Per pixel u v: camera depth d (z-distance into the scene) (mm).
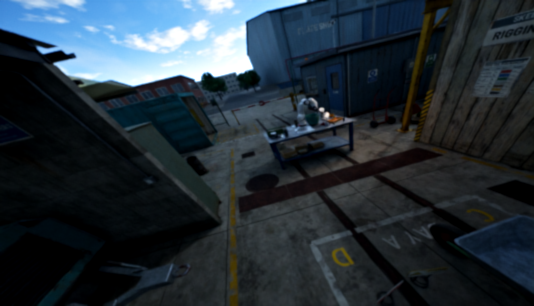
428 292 1266
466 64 2106
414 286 1316
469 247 1122
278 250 1855
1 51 879
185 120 5587
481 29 1865
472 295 1199
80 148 1393
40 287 1300
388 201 2120
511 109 1927
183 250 2156
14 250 1237
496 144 2185
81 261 1561
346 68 4609
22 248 1304
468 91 2206
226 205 2807
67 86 1133
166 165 1835
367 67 4719
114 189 1701
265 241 1998
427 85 5468
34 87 1082
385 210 2009
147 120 5388
